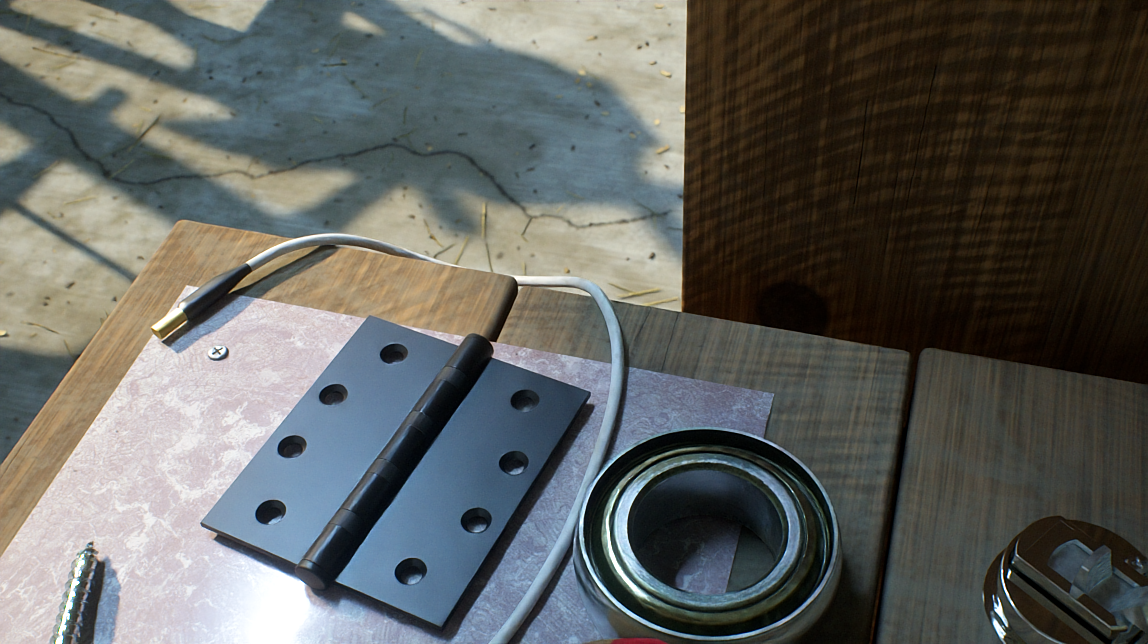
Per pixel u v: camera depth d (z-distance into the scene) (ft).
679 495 1.504
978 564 1.484
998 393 1.651
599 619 1.393
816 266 1.939
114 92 6.993
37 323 5.828
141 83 7.035
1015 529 1.513
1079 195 1.716
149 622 1.490
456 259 5.946
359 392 1.682
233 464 1.639
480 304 1.811
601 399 1.677
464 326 1.784
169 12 7.495
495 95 6.781
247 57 7.144
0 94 7.040
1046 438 1.599
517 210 6.160
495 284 1.837
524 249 5.974
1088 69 1.583
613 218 6.083
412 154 6.490
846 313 1.990
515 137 6.535
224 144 6.631
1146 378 1.909
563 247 5.969
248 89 6.942
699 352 1.727
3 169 6.595
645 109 6.629
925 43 1.622
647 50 6.975
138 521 1.588
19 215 6.343
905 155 1.751
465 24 7.241
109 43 7.314
